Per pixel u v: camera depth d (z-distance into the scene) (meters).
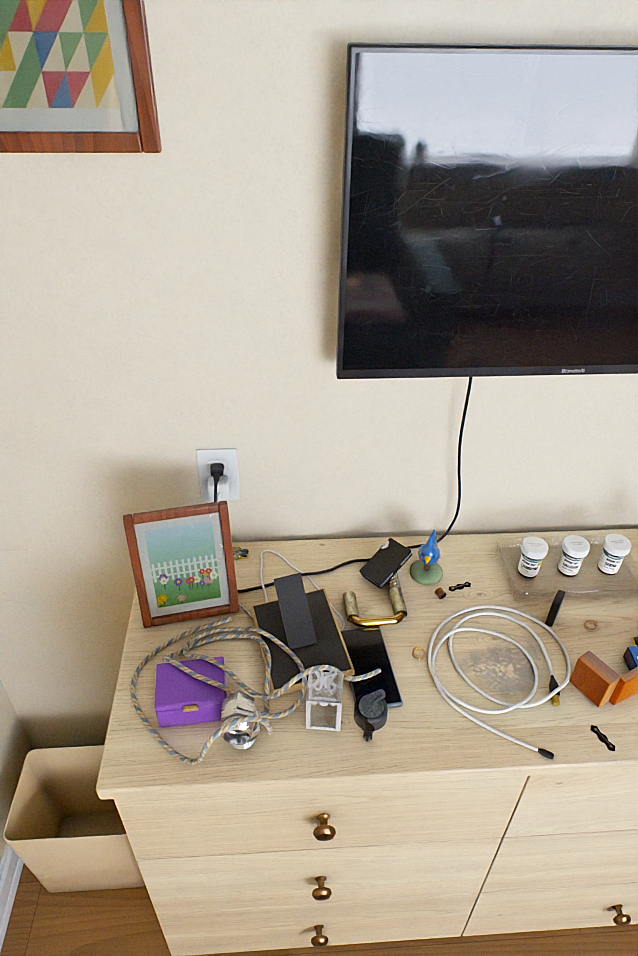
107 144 0.834
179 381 1.069
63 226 0.908
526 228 0.874
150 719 0.977
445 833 1.076
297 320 1.016
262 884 1.156
